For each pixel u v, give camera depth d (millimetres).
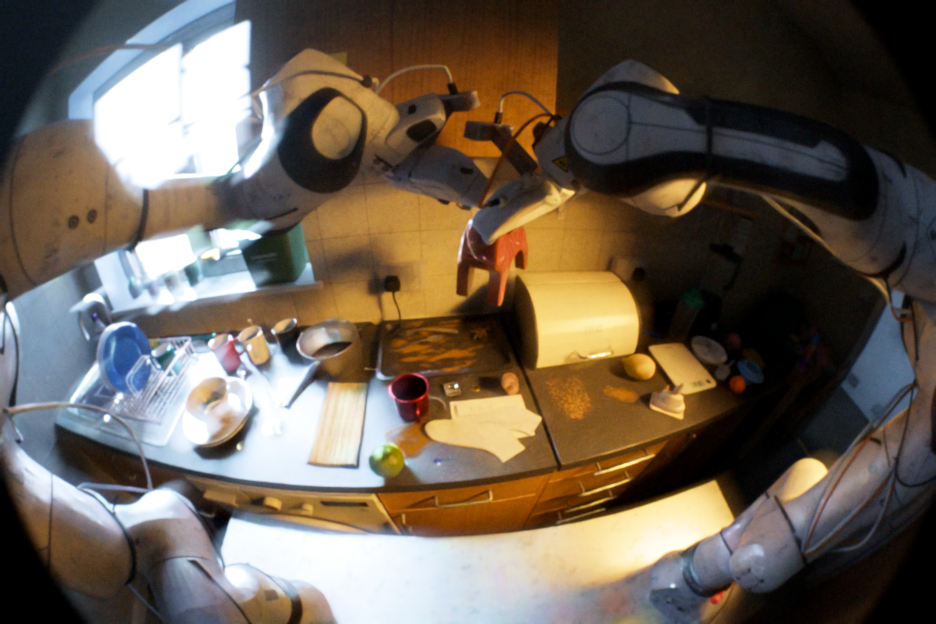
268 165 194
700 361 837
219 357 702
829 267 1061
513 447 608
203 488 526
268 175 201
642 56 595
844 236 91
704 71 606
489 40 353
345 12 282
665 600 339
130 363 551
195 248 852
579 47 585
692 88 650
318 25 285
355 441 595
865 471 91
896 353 843
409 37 333
